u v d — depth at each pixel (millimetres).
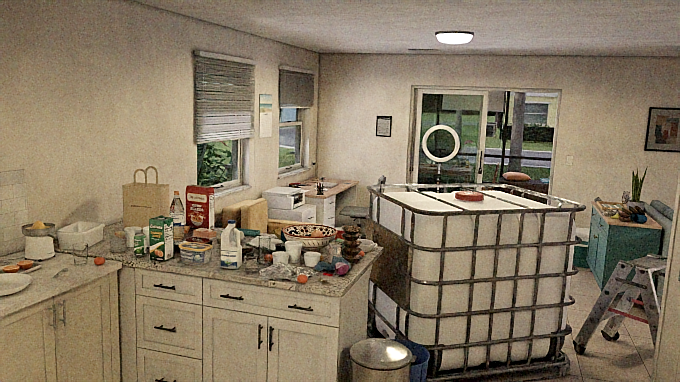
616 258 5128
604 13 3623
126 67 3815
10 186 3001
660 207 5898
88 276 2738
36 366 2520
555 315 3694
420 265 3382
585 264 6414
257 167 5925
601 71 6455
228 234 2868
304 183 7072
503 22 4170
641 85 6350
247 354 2881
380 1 3489
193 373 3003
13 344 2390
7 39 2913
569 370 3882
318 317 2717
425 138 6866
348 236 3080
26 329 2449
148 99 4072
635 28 4227
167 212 3708
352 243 3095
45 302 2530
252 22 4686
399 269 3542
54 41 3208
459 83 6960
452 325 3459
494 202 3841
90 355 2852
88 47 3464
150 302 3014
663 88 6288
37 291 2487
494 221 3478
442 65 6992
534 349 3690
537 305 3602
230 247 2876
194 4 3868
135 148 3978
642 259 4012
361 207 7137
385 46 6285
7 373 2373
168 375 3056
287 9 3936
